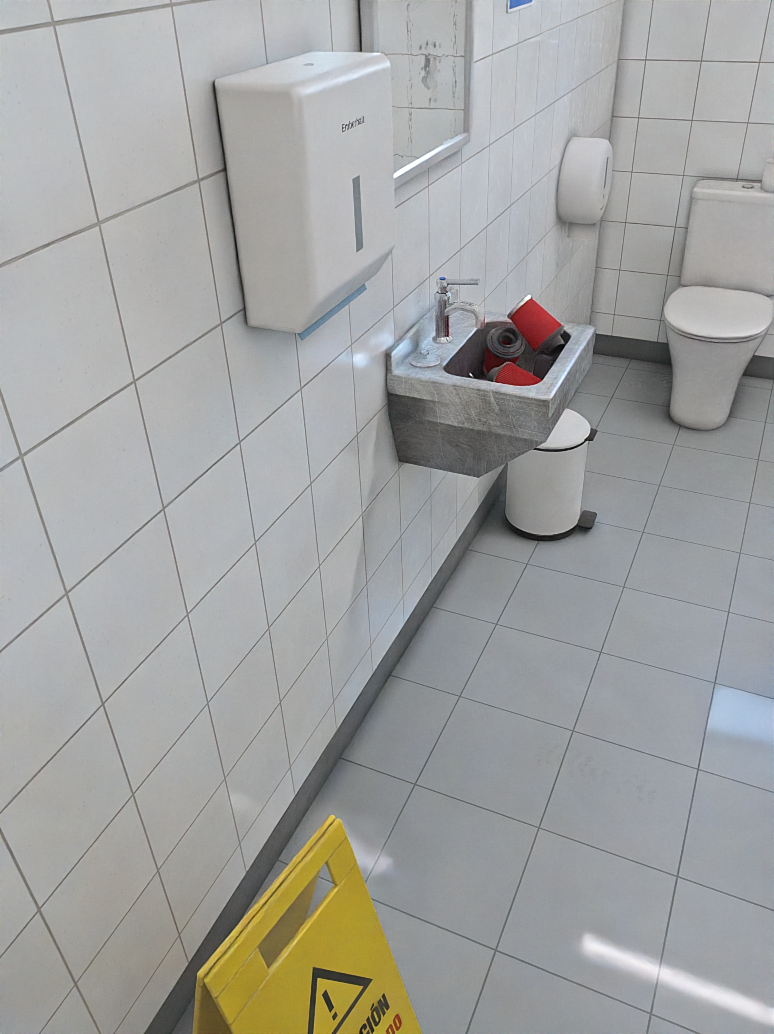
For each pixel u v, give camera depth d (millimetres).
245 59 1166
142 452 1144
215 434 1294
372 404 1809
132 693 1241
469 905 1763
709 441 3241
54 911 1182
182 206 1111
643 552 2701
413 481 2146
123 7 948
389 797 1985
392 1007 1391
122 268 1034
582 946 1686
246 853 1714
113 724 1215
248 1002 1126
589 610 2488
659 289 3630
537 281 2836
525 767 2041
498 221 2323
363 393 1755
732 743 2078
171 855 1443
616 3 3012
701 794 1962
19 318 908
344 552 1842
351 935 1289
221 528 1366
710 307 3125
